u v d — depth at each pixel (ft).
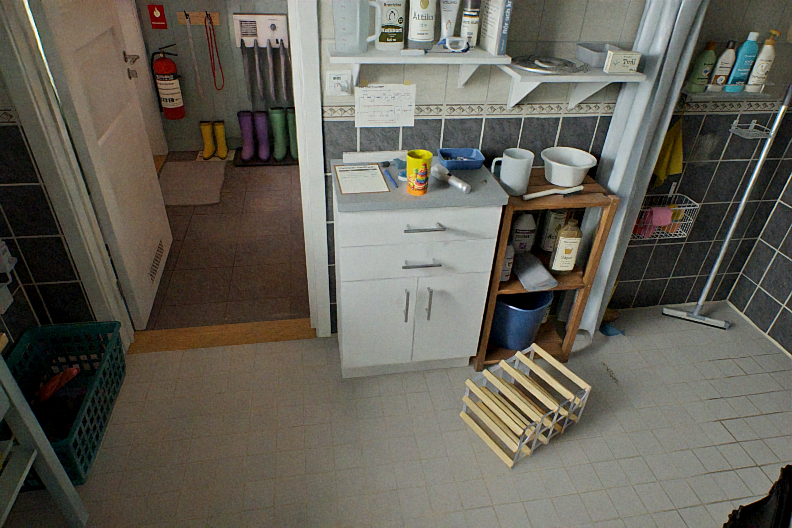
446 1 4.973
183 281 8.399
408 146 5.998
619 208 6.451
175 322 7.541
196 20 11.467
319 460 5.699
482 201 5.247
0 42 4.683
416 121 5.842
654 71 5.386
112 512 5.110
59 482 4.515
